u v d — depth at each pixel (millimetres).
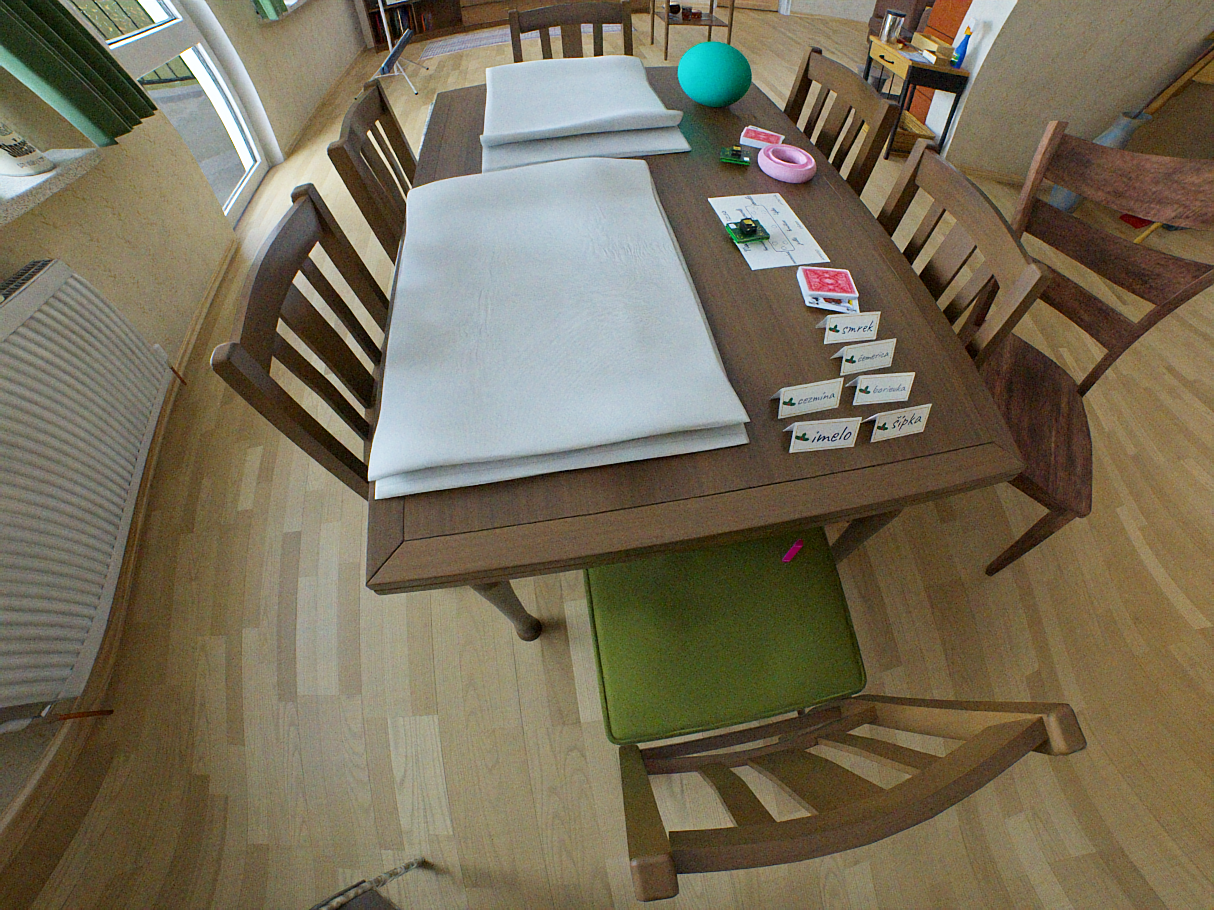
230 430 1591
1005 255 675
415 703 1174
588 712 1171
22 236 1078
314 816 996
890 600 1283
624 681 772
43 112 1177
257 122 2338
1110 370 1709
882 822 293
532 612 1295
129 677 1131
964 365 714
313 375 742
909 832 962
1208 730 1024
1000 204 2332
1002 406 1059
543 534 592
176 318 1700
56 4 1113
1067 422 1031
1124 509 1370
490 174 896
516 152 994
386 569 571
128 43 1527
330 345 804
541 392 662
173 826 948
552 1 3734
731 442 642
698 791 1070
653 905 922
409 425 619
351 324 872
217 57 1972
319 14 2887
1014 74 1889
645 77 1186
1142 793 956
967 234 770
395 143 1139
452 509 609
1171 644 1131
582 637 1263
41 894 903
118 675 1132
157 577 1304
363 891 670
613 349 705
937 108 2271
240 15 2021
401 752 1109
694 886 945
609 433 608
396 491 610
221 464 1521
